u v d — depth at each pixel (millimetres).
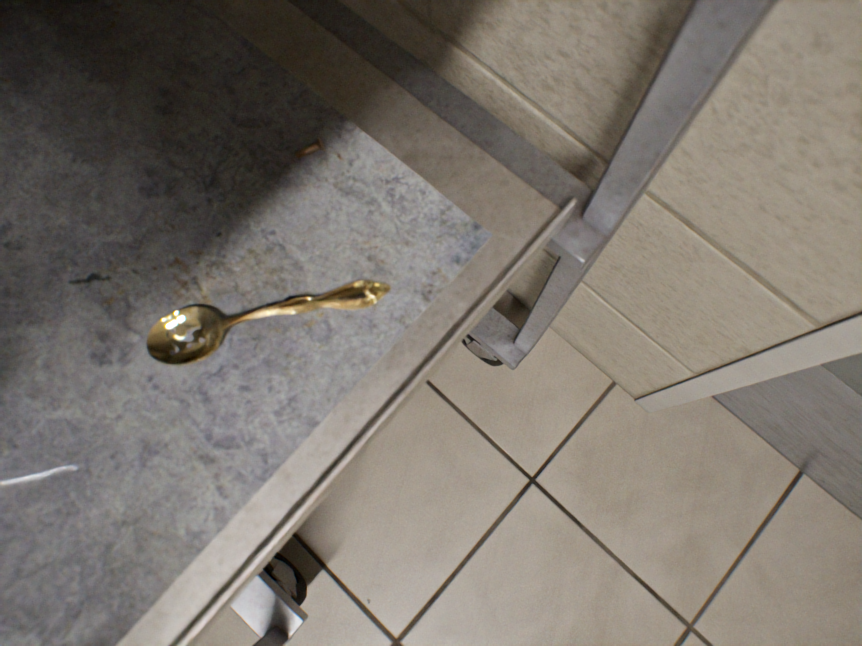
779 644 760
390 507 803
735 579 781
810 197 342
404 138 371
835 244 355
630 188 302
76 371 325
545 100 458
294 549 787
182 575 297
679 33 210
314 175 362
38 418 318
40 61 382
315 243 349
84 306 336
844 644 763
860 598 778
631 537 795
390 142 370
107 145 366
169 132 370
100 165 362
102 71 382
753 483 817
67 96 376
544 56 419
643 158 276
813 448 735
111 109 374
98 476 310
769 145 335
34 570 297
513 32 424
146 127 370
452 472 817
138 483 309
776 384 683
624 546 792
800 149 322
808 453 754
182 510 305
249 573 279
